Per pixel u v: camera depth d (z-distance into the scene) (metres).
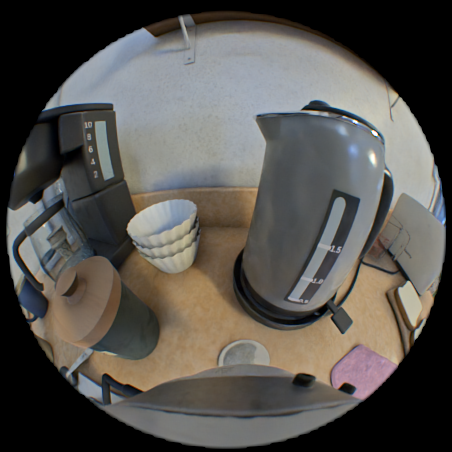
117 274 0.093
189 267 0.227
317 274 0.086
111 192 0.179
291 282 0.102
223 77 0.139
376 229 0.103
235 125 0.207
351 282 0.161
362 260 0.181
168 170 0.273
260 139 0.219
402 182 0.151
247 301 0.152
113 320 0.060
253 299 0.158
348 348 0.073
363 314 0.104
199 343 0.120
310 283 0.092
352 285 0.151
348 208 0.059
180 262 0.196
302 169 0.071
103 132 0.118
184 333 0.130
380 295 0.112
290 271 0.099
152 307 0.157
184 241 0.178
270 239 0.110
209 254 0.254
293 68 0.099
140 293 0.175
